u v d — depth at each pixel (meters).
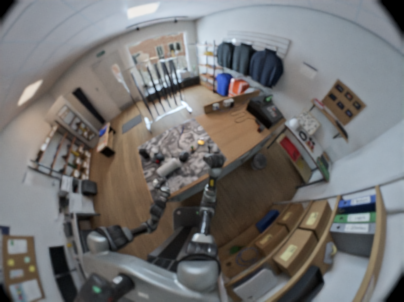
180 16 0.972
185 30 1.670
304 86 0.798
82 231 0.541
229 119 1.039
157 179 0.750
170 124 2.373
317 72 0.451
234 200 1.479
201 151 0.876
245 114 1.072
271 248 0.545
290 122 1.146
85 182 1.336
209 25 1.285
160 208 0.476
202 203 0.592
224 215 1.379
